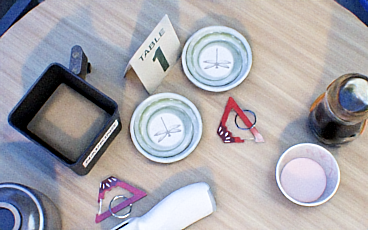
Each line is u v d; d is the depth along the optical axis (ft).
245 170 2.901
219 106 2.990
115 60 3.073
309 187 2.848
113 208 2.855
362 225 2.814
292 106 2.978
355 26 3.079
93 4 3.160
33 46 3.109
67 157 2.789
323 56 3.041
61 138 2.809
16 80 3.062
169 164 2.921
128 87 3.032
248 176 2.893
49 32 3.126
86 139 2.803
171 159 2.849
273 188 2.873
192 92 3.014
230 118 2.972
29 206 2.631
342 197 2.851
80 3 3.164
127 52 3.082
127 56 3.077
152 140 2.925
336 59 3.035
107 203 2.881
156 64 2.918
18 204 2.627
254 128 2.936
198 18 3.119
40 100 2.866
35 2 4.471
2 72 3.076
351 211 2.833
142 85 3.033
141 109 2.931
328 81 3.006
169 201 2.747
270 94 2.998
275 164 2.904
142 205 2.873
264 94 2.999
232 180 2.890
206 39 3.046
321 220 2.826
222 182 2.889
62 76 2.881
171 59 3.007
